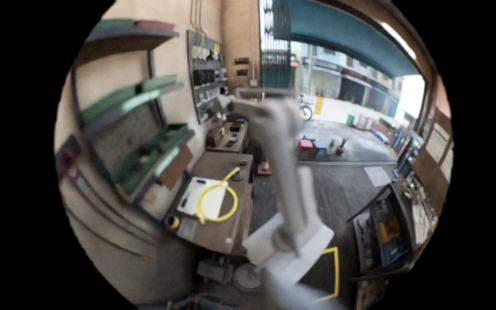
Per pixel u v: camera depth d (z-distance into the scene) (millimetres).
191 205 556
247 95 1388
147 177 244
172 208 518
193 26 436
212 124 1136
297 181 233
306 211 246
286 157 220
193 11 362
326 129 3193
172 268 339
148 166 260
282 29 876
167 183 377
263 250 369
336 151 2148
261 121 190
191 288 368
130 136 301
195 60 637
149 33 118
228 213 537
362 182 1447
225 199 610
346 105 7031
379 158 1881
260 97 1454
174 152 372
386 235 322
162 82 273
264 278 135
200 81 695
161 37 191
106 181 160
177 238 523
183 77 594
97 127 74
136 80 267
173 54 432
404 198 298
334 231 934
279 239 331
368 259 348
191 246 649
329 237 363
